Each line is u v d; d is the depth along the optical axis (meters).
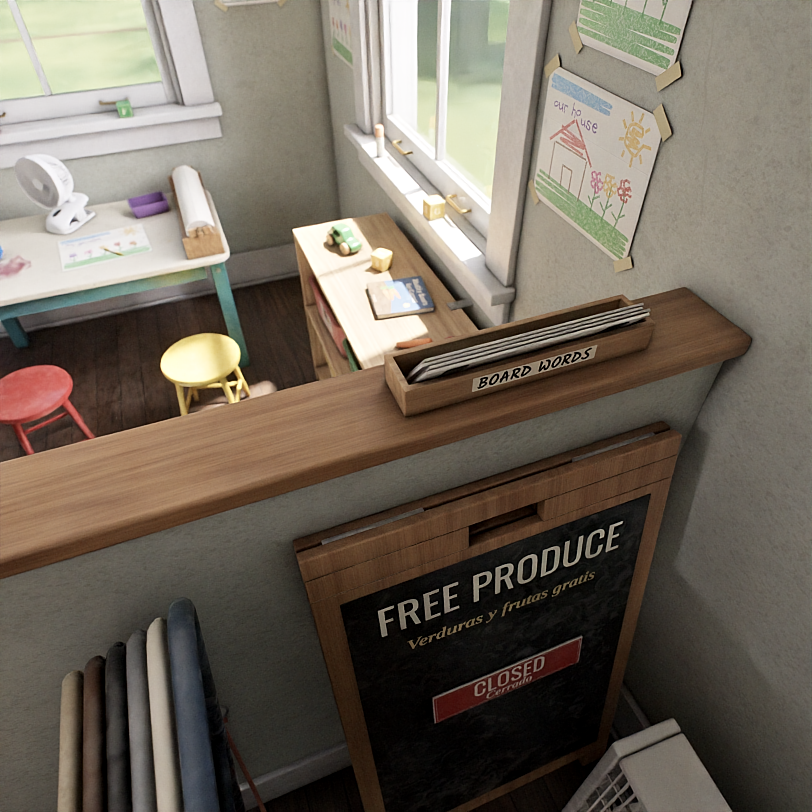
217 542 0.660
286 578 0.758
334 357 1.819
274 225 2.609
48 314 2.483
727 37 0.672
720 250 0.758
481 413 0.652
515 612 0.890
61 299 1.893
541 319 0.710
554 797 1.285
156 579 0.663
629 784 0.854
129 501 0.571
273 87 2.246
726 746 1.019
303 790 1.299
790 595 0.799
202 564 0.676
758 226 0.698
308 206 2.608
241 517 0.647
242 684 0.906
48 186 1.970
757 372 0.754
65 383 1.842
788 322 0.694
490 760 1.128
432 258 1.732
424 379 0.635
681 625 1.050
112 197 2.293
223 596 0.733
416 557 0.744
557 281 1.136
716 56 0.691
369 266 1.677
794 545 0.770
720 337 0.744
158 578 0.663
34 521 0.555
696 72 0.723
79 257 1.956
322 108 2.361
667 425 0.831
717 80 0.698
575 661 1.030
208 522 0.632
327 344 1.865
